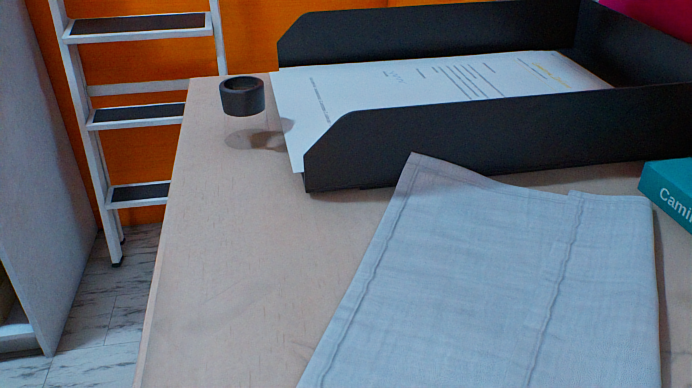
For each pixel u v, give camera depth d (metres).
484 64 0.583
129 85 1.576
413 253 0.338
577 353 0.268
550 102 0.386
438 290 0.309
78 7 1.516
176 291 0.315
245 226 0.367
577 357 0.266
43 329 1.381
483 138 0.392
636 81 0.540
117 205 1.618
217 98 0.549
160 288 0.318
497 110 0.382
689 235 0.354
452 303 0.300
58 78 1.609
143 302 1.589
